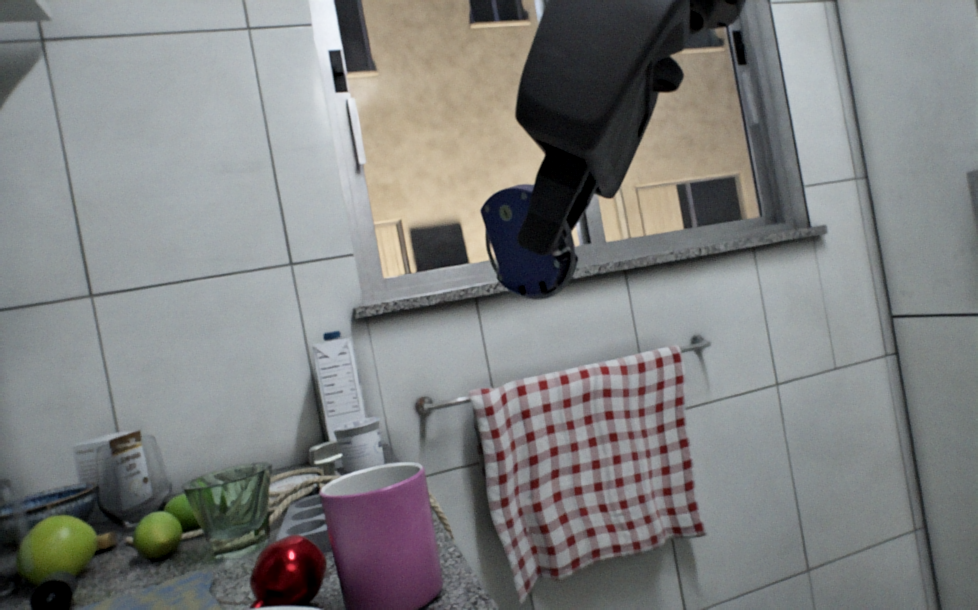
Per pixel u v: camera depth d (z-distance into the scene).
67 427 1.007
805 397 1.414
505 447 1.132
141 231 1.046
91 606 0.585
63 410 1.006
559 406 1.170
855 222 1.470
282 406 1.101
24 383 0.992
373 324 1.150
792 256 1.416
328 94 1.190
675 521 1.263
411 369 1.167
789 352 1.405
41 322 1.001
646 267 1.310
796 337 1.412
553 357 1.246
